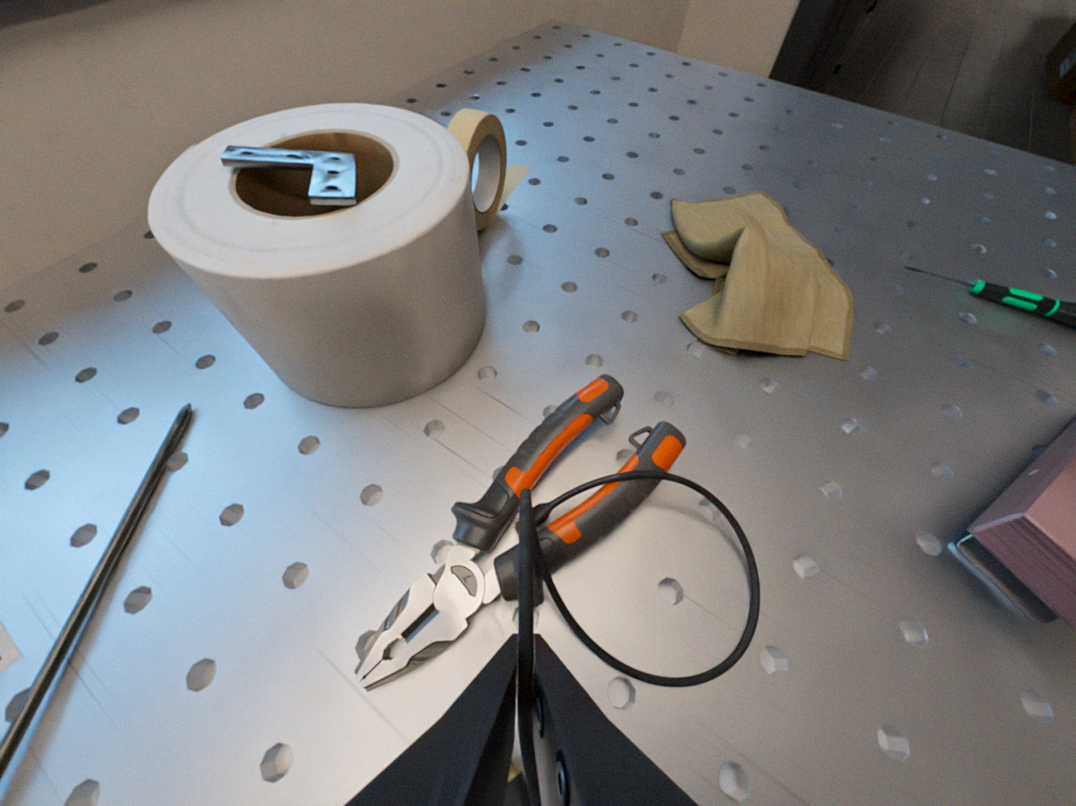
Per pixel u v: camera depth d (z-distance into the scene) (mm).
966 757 173
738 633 196
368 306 193
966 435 257
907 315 311
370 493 238
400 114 241
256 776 165
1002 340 300
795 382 275
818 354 288
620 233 355
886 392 273
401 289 196
